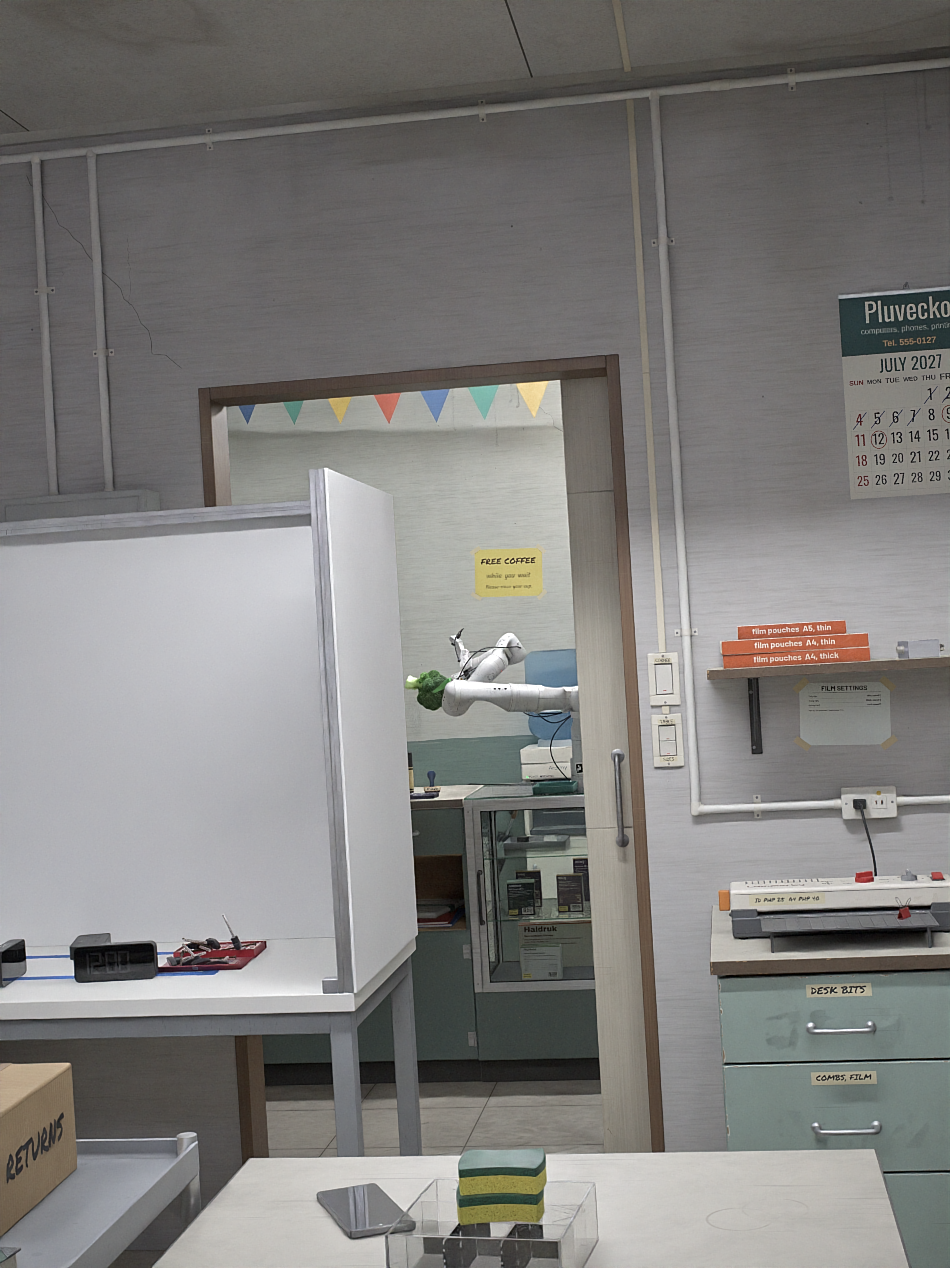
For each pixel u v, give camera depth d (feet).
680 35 12.016
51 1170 6.445
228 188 13.133
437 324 12.898
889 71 12.362
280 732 12.367
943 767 12.364
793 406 12.517
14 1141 6.109
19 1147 6.148
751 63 12.500
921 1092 10.282
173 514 12.386
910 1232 10.292
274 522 12.372
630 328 12.688
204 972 11.191
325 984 10.256
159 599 12.501
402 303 12.937
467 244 12.865
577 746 18.176
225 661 12.427
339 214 13.007
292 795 12.354
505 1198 5.619
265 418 24.975
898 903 10.732
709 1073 12.608
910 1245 10.292
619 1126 13.143
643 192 12.674
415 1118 12.048
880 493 12.396
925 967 10.244
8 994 10.807
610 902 13.152
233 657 12.418
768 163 12.541
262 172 13.094
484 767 24.512
